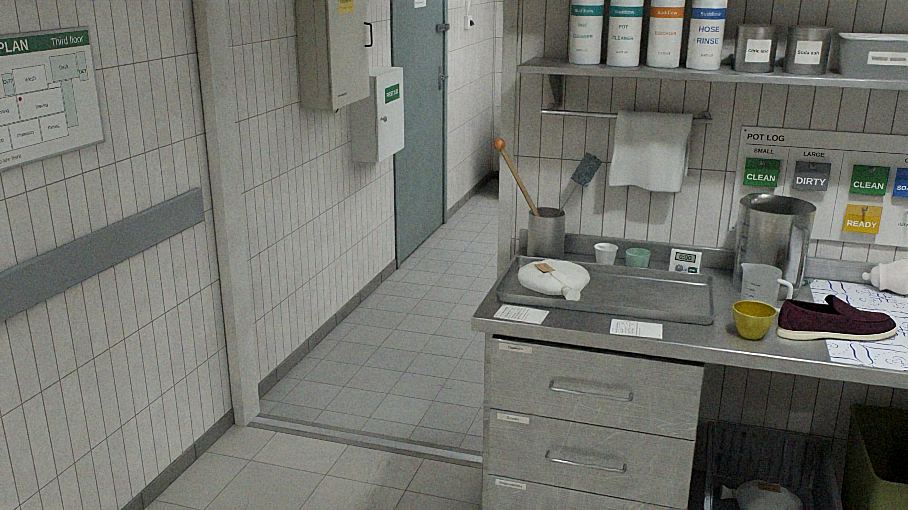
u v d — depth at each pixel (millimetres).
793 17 2155
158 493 2743
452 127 5587
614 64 2170
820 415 2485
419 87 4858
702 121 2246
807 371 1860
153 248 2588
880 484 1984
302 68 3382
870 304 2158
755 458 2524
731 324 2035
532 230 2404
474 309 4241
